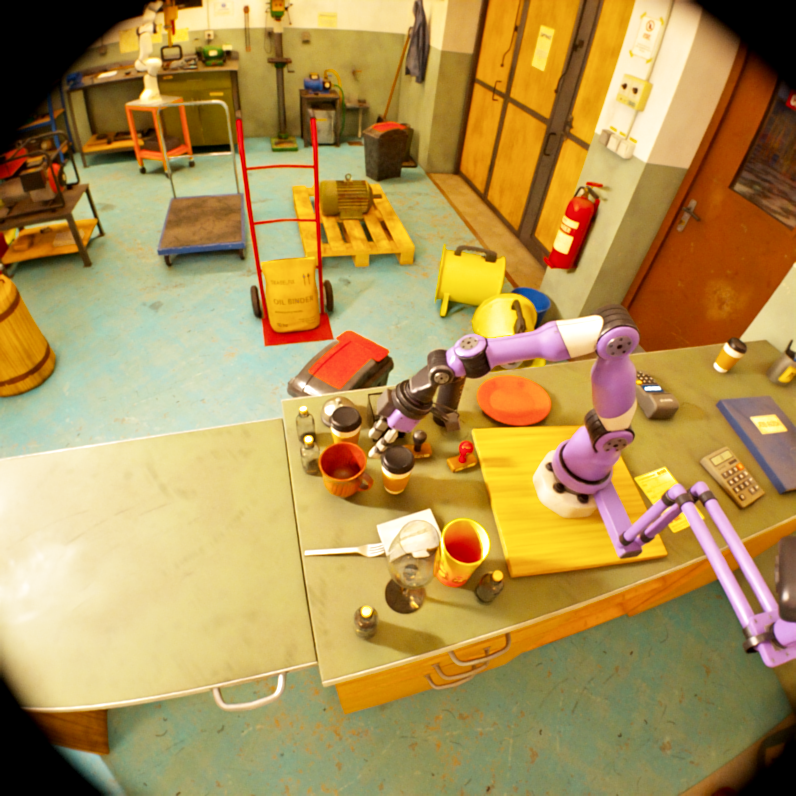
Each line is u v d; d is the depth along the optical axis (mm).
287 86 4610
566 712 1453
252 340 2528
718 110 1747
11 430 1905
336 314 2784
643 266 2402
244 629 691
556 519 872
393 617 727
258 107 4686
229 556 768
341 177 4298
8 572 675
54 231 2885
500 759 1337
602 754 1366
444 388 929
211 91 3925
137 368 2275
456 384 910
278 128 4932
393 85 4694
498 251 3618
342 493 828
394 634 709
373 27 4384
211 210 3206
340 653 679
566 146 2969
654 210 2141
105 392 2139
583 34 2528
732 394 1244
